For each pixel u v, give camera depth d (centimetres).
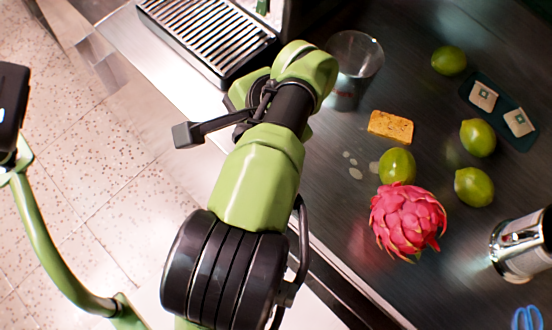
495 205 59.1
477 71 70.0
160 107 74.6
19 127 32.6
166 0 72.2
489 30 74.7
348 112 64.6
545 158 63.2
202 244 20.3
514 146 63.0
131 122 122.4
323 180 59.6
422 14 75.2
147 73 66.1
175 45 65.5
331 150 61.7
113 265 138.9
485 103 65.4
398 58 69.9
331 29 71.9
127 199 149.5
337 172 60.2
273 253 20.6
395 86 67.3
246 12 67.3
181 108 63.6
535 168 62.2
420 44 71.7
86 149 157.2
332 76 35.8
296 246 103.4
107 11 72.0
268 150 23.8
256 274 19.8
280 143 24.7
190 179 109.0
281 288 21.9
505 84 69.3
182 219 147.5
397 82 67.7
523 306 52.5
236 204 22.2
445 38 72.9
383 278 54.0
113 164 155.1
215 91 65.1
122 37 69.3
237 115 39.8
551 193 60.4
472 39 73.4
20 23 185.5
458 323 51.5
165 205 149.4
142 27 70.4
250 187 22.7
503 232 54.6
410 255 55.4
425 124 64.5
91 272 137.3
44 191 148.8
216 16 66.4
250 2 64.2
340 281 100.1
